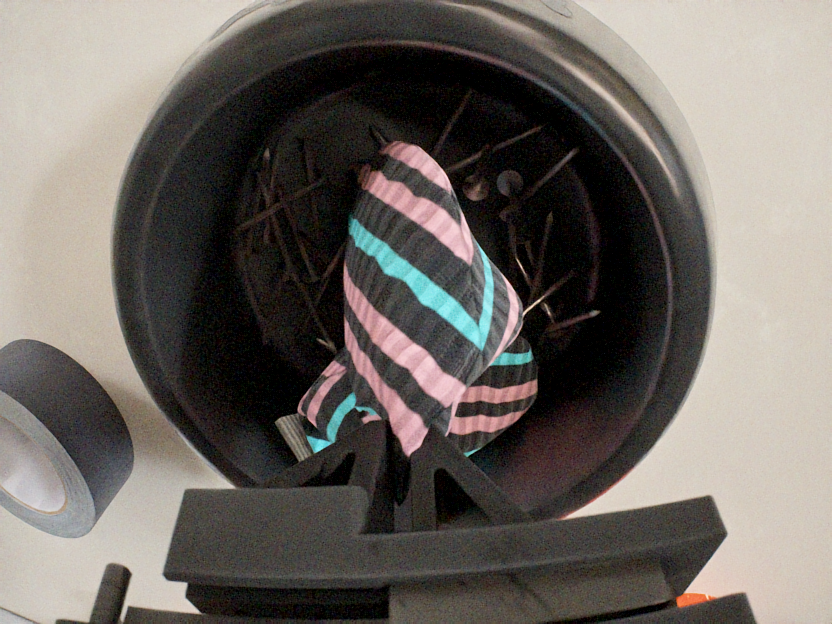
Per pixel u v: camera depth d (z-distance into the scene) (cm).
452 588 6.9
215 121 14.0
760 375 23.4
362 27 11.9
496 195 20.0
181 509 7.9
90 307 25.7
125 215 14.7
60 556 38.3
